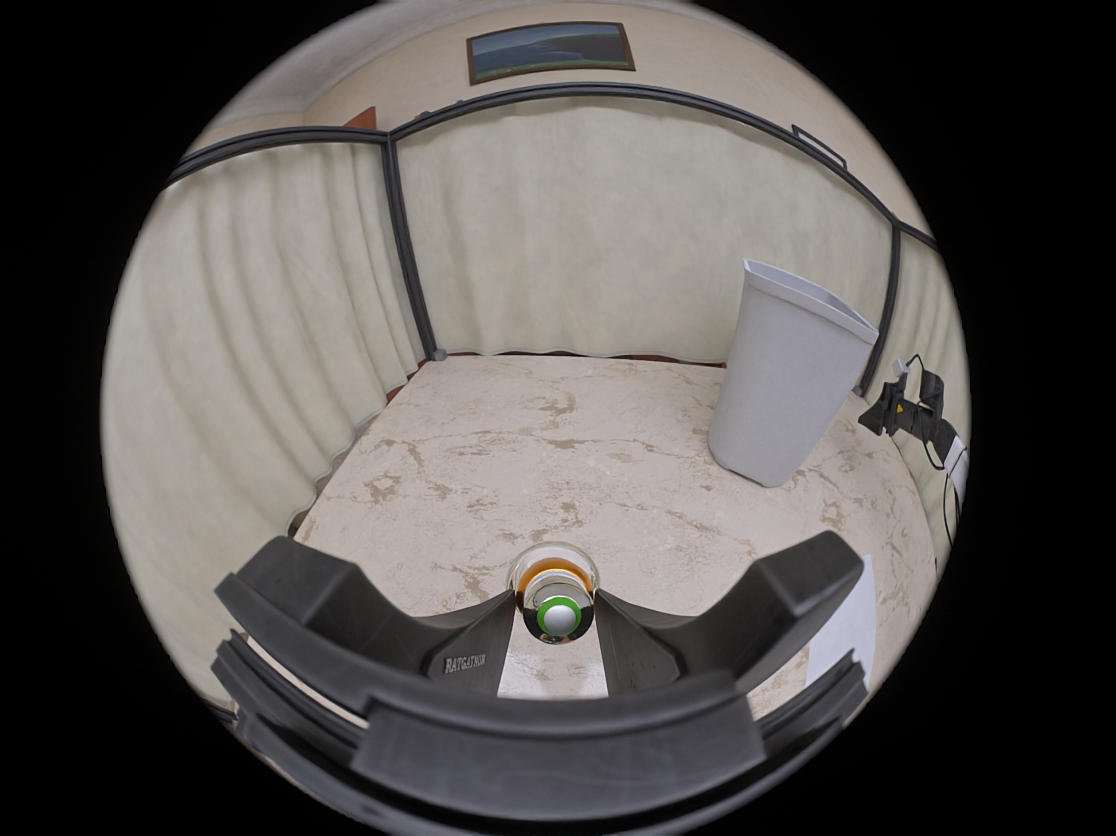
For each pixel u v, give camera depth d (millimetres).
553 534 340
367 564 308
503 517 367
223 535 189
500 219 522
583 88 249
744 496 333
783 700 83
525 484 408
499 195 483
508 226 530
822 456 344
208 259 126
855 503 240
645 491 374
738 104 375
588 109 304
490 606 79
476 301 649
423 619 52
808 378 209
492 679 66
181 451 127
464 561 317
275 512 317
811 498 290
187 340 132
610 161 383
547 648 227
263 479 300
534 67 513
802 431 242
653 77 444
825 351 177
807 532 251
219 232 124
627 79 495
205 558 132
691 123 268
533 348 724
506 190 471
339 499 398
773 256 398
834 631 112
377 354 595
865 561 153
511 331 713
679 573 272
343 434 487
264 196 176
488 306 660
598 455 438
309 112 488
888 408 177
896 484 198
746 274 227
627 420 495
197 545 125
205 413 183
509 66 513
